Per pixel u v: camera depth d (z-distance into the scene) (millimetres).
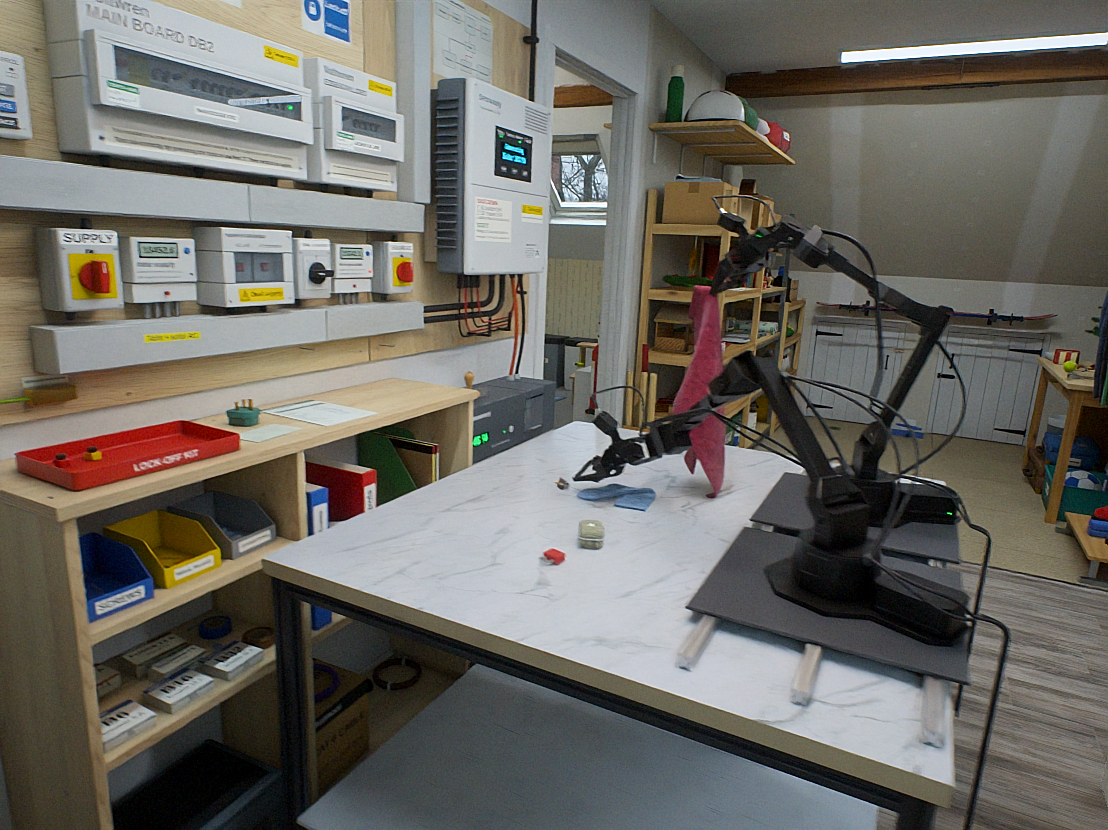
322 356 1732
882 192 4870
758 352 6125
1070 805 1788
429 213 1977
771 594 1133
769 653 1013
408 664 2110
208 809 1367
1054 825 1721
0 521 1069
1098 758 1965
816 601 1097
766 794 1467
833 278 5744
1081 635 2623
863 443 1531
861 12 3231
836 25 3426
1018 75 3769
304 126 1446
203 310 1428
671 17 3416
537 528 1425
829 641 1002
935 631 1007
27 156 1116
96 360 1186
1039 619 2729
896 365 5654
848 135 4560
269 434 1370
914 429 5528
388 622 1150
